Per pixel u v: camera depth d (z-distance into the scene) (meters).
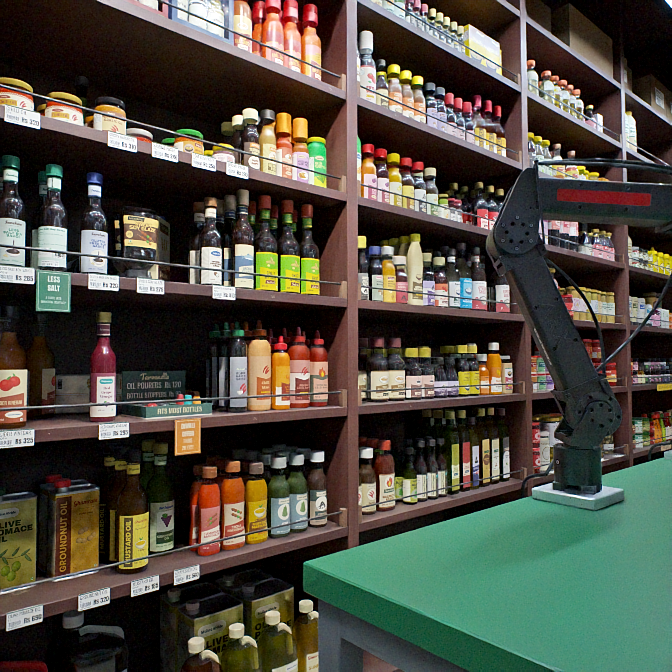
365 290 1.741
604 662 0.366
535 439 2.355
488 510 0.738
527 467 2.225
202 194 1.574
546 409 3.109
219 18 1.455
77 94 1.557
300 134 1.603
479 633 0.405
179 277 1.558
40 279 1.110
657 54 3.657
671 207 0.773
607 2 2.970
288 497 1.529
